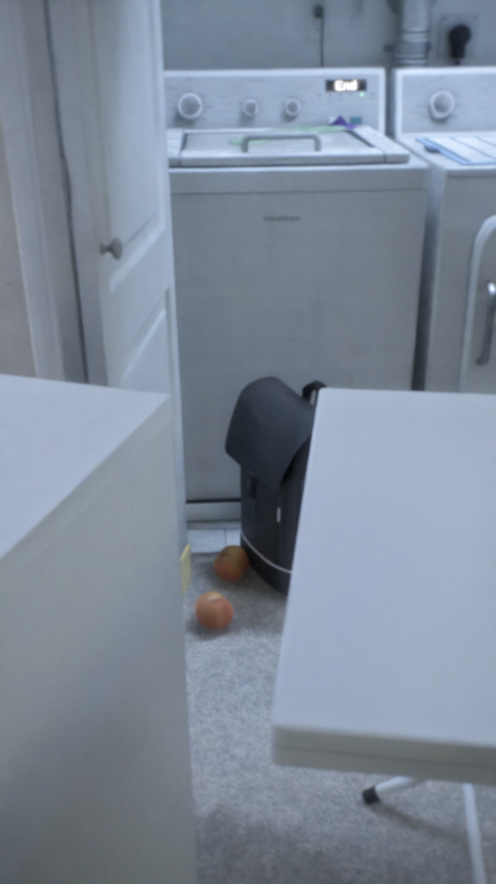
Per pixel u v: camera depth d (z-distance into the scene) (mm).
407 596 816
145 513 910
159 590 979
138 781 994
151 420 893
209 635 1892
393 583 835
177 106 2430
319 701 691
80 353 1295
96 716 857
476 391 2160
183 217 1994
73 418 881
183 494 2065
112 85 1301
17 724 708
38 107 1138
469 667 726
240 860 1387
